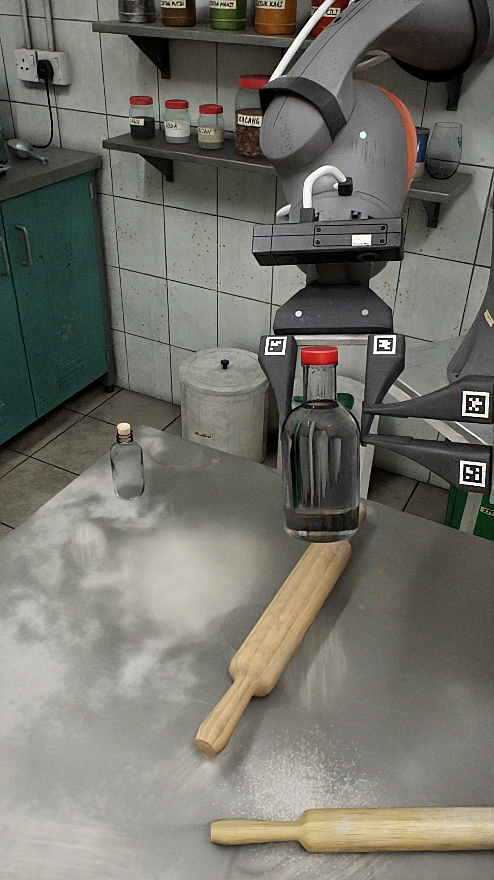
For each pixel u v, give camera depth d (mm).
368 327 616
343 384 2210
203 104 1929
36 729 633
